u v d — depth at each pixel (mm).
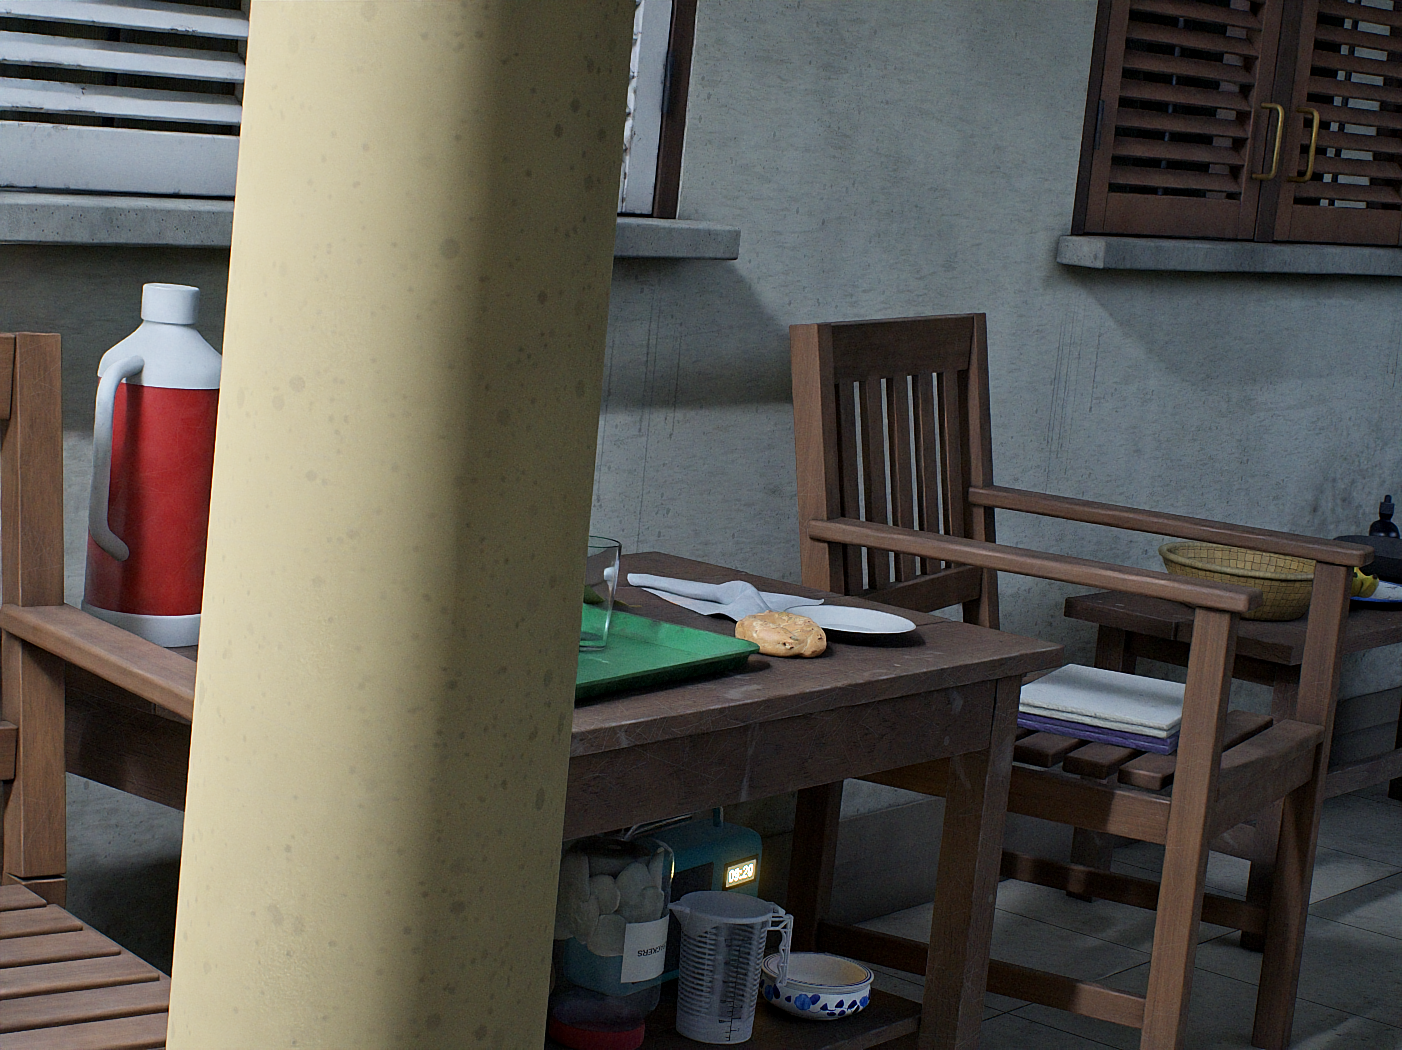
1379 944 4152
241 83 2889
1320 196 4746
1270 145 4572
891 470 3516
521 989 1127
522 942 1122
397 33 1037
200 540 2569
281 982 1091
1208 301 4495
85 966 2175
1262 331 4655
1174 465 4500
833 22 3608
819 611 2991
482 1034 1112
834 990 2991
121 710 2479
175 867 2970
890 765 2851
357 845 1080
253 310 1078
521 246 1060
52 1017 2057
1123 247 4113
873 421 3448
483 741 1087
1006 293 4032
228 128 3167
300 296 1061
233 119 2867
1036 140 4025
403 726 1074
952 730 2931
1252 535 3556
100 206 2650
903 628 2942
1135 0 4198
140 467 2534
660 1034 2923
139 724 2466
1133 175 4281
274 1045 1095
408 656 1070
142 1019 2071
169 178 2813
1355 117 4812
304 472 1066
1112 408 4318
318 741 1076
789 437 3685
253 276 1077
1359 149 4830
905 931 3979
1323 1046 3656
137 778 2471
